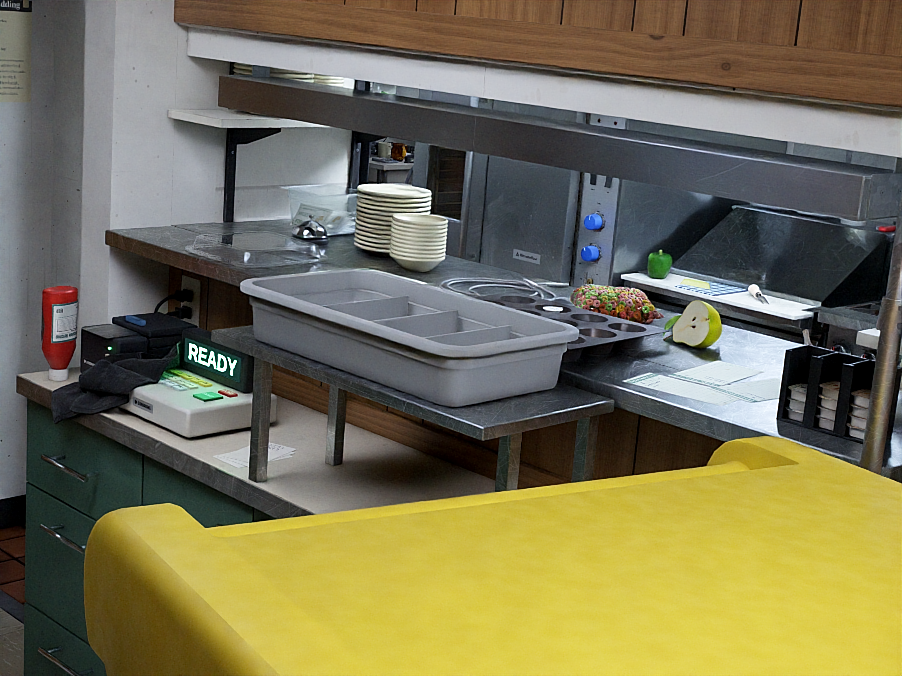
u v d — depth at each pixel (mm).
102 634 1271
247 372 2837
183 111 3199
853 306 4592
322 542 1228
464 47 2584
